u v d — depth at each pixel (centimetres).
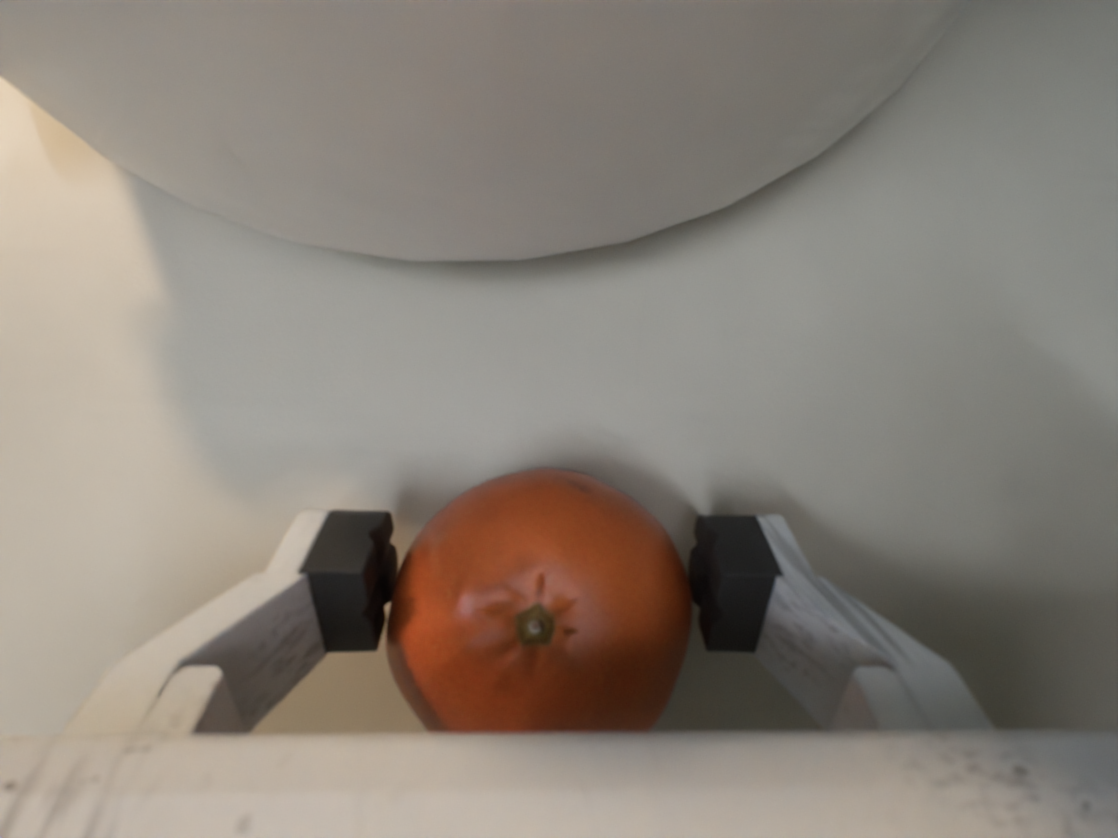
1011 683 12.3
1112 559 12.8
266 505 13.0
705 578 10.6
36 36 7.1
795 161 11.5
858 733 6.2
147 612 12.5
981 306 13.9
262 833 5.1
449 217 9.9
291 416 13.4
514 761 5.7
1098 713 12.2
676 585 9.8
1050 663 12.4
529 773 5.6
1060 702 12.2
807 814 5.4
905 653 7.9
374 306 13.9
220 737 5.9
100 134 9.8
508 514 9.6
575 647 9.0
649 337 13.7
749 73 7.9
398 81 6.9
